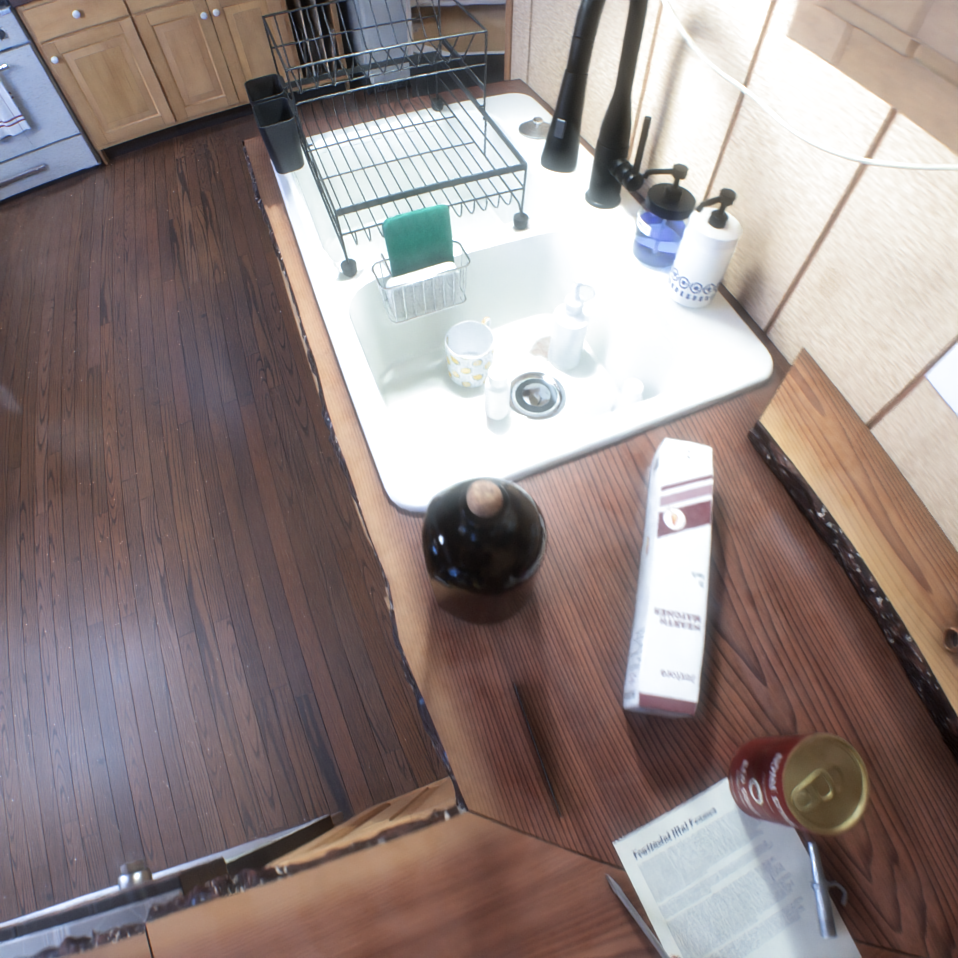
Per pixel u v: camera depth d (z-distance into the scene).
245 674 1.399
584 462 0.643
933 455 0.544
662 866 0.446
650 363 0.814
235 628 1.457
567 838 0.460
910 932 0.403
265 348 1.921
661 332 0.761
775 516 0.611
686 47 0.647
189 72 2.350
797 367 0.665
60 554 1.546
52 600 1.477
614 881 0.436
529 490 0.626
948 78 0.171
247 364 1.888
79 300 2.070
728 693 0.520
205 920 0.418
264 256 2.158
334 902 0.431
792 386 0.650
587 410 0.916
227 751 1.304
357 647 1.441
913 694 0.511
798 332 0.684
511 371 0.953
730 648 0.541
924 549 0.547
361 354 0.705
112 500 1.636
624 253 0.798
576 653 0.542
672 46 0.669
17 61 1.936
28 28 1.883
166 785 1.256
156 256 2.182
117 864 1.156
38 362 1.914
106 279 2.125
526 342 0.984
